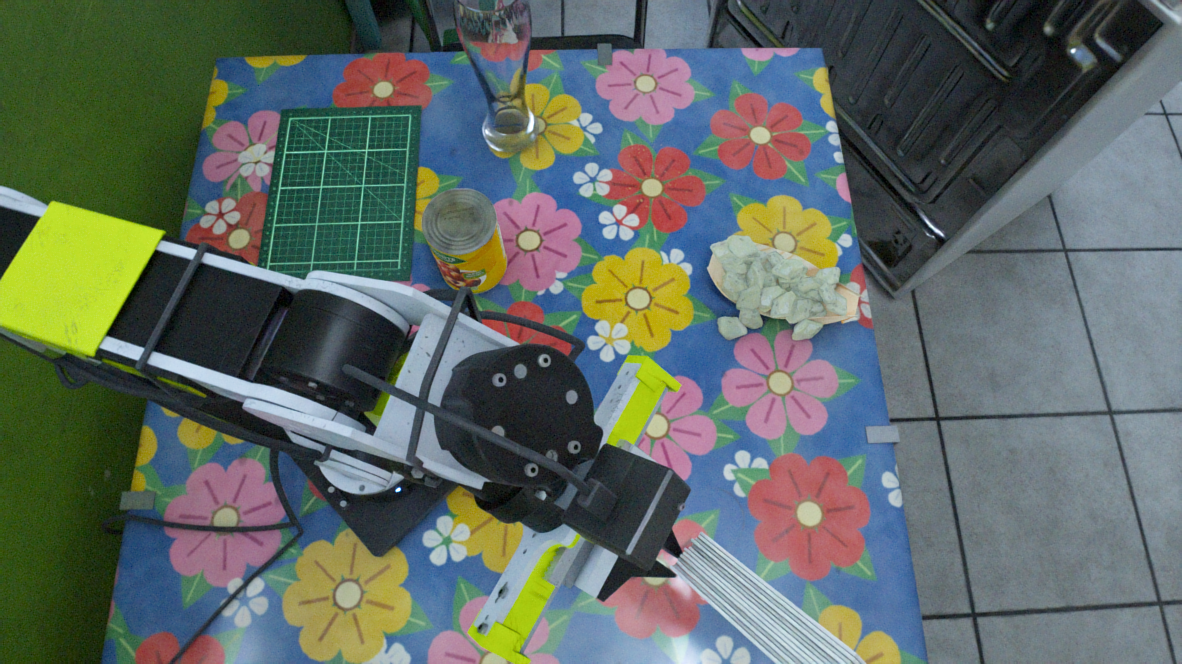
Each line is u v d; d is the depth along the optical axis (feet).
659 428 2.452
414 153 2.815
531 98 2.927
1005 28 3.284
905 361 5.153
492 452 0.960
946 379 5.109
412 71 2.967
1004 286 5.379
